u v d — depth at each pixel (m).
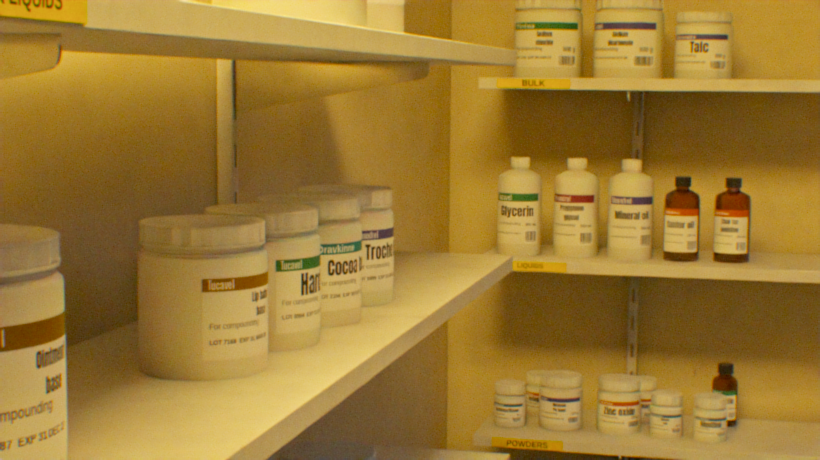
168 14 0.695
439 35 2.494
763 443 2.354
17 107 1.070
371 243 1.326
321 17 1.083
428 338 2.490
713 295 2.538
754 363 2.534
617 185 2.353
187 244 0.987
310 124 1.782
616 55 2.333
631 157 2.545
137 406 0.916
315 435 1.848
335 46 0.974
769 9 2.465
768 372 2.530
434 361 2.545
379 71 1.428
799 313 2.508
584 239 2.381
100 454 0.798
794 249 2.498
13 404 0.685
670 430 2.374
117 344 1.130
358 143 2.003
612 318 2.583
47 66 0.663
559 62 2.359
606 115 2.547
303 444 1.379
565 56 2.362
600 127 2.551
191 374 0.994
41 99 1.106
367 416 2.102
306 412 0.937
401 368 2.301
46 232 0.728
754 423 2.493
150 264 0.998
